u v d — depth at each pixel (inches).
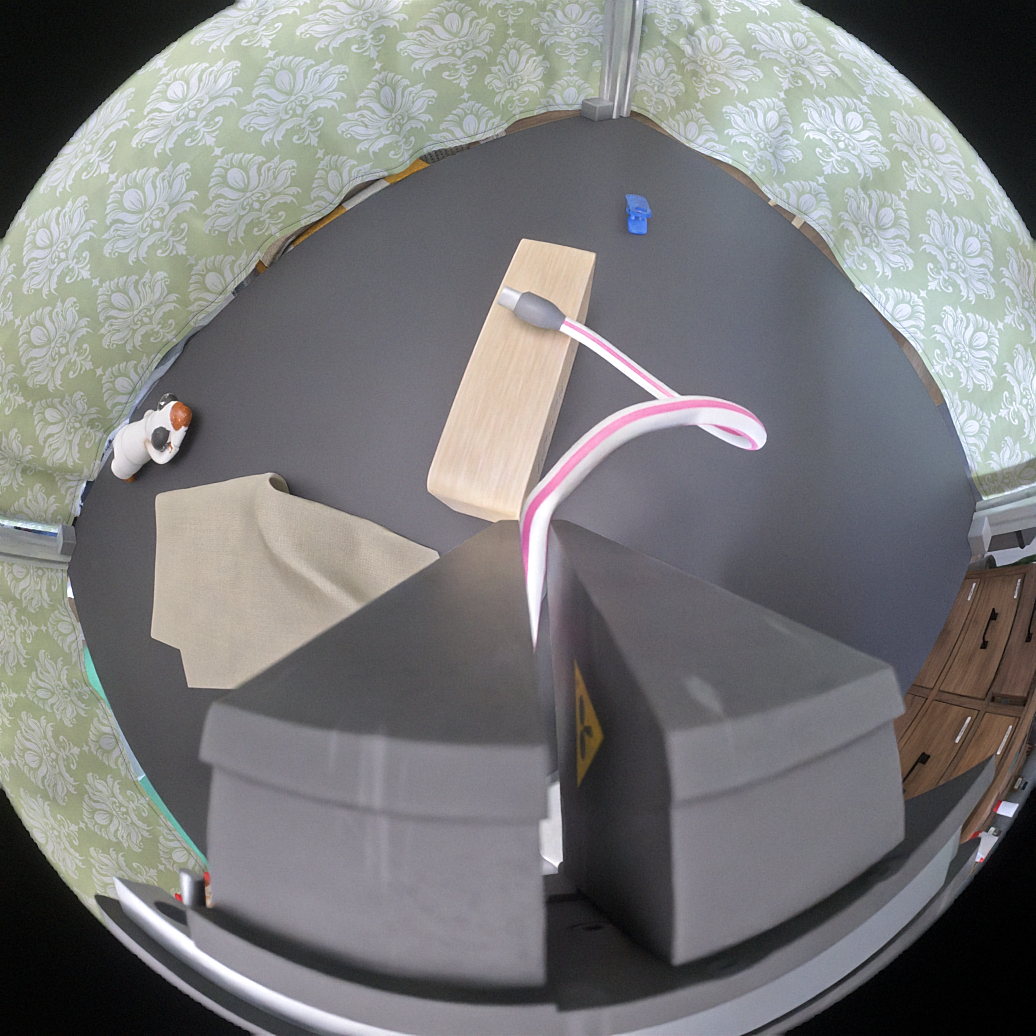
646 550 8.97
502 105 10.14
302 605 8.40
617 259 10.12
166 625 9.16
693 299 9.83
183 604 9.25
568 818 2.32
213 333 10.68
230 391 10.21
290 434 9.82
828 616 8.43
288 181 8.69
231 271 10.23
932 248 4.88
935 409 8.99
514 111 11.07
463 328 9.97
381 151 9.88
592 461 3.57
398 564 9.07
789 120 6.13
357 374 9.95
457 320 10.02
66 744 4.85
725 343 9.60
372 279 10.43
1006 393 4.78
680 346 9.63
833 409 9.20
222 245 8.99
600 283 10.00
